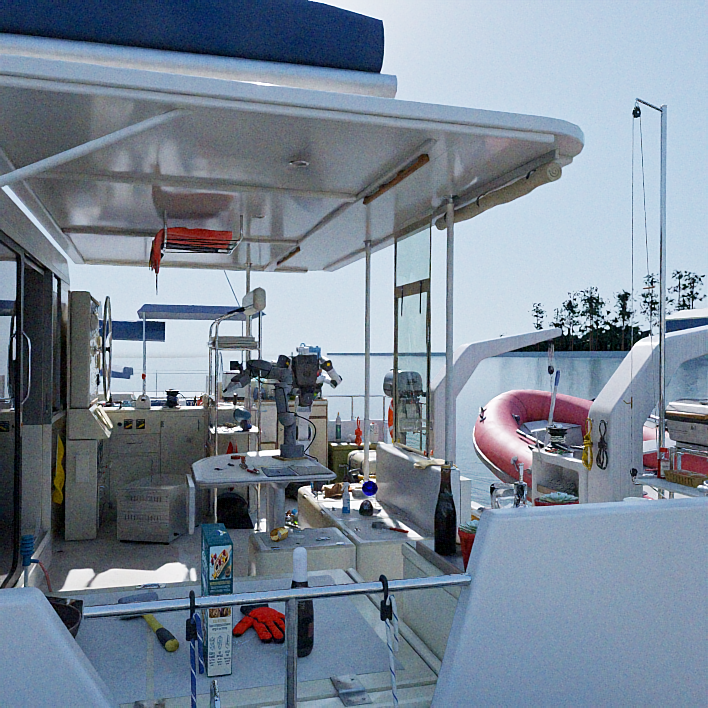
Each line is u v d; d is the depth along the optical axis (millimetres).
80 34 4291
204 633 1672
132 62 4348
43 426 4658
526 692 1491
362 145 2827
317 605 2059
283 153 2947
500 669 1474
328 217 4291
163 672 1619
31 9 4159
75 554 4887
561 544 1515
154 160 3069
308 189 3585
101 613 1276
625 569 1560
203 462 4376
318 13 4645
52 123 2586
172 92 2270
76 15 4231
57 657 1235
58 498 5079
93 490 5286
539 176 2917
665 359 3844
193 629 1309
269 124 2578
